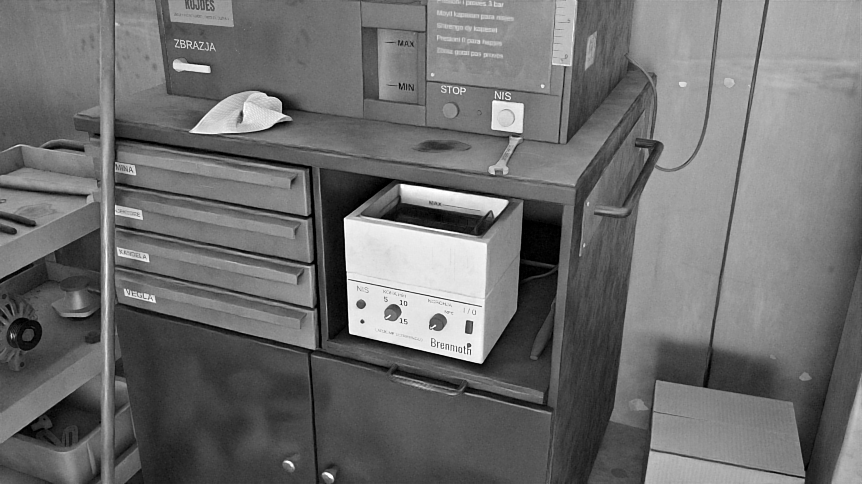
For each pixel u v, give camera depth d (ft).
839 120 5.432
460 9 4.016
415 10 4.109
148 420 5.354
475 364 4.367
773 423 5.420
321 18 4.326
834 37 5.254
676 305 6.390
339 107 4.495
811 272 5.891
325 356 4.561
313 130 4.285
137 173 4.544
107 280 4.496
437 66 4.179
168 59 4.812
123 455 6.003
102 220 4.438
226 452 5.179
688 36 5.589
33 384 5.188
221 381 4.941
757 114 5.614
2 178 5.648
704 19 5.509
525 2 3.881
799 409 6.335
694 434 5.310
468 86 4.160
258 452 5.063
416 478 4.635
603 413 6.059
